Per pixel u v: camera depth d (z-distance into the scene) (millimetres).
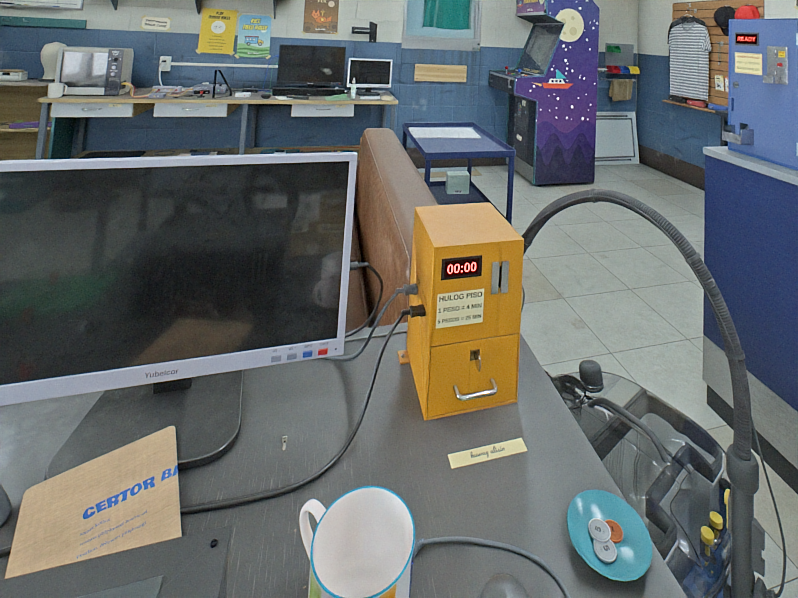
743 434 896
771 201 1454
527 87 3920
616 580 479
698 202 3761
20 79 3263
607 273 2533
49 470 548
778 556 1162
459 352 684
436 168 4304
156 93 3212
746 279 1518
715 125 4001
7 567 457
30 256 588
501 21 4616
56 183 600
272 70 3955
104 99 3064
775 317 1415
